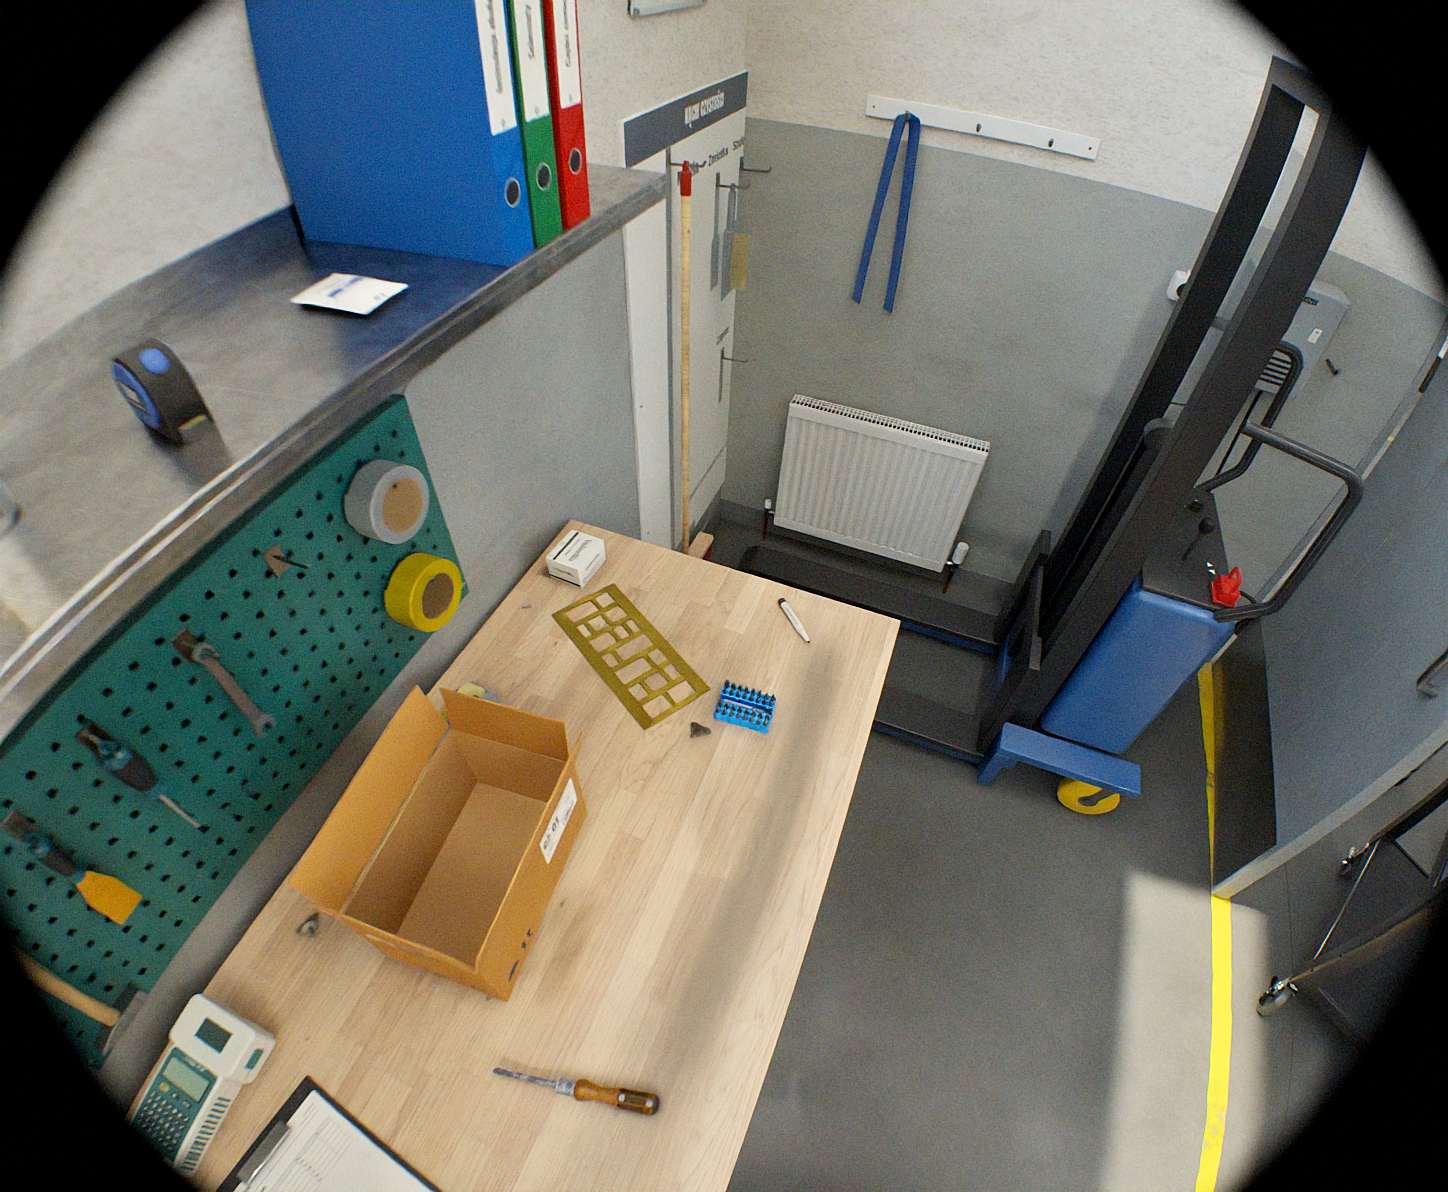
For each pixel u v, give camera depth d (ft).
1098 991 5.642
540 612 4.560
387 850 2.942
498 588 4.637
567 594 4.678
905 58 5.188
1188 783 7.055
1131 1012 5.514
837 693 4.220
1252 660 7.134
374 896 2.901
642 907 3.321
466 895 3.301
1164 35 4.350
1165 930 5.998
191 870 2.677
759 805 3.707
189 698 2.482
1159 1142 4.790
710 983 3.098
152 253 1.913
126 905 2.235
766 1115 4.996
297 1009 2.891
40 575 1.234
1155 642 5.231
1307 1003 5.461
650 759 3.866
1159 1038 5.357
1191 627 5.002
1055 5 4.520
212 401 1.659
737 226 6.685
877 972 5.754
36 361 1.663
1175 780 7.078
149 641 2.254
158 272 1.946
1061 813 6.804
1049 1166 4.730
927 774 7.063
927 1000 5.603
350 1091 2.688
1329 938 5.264
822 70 5.475
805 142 5.950
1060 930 6.011
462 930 3.187
